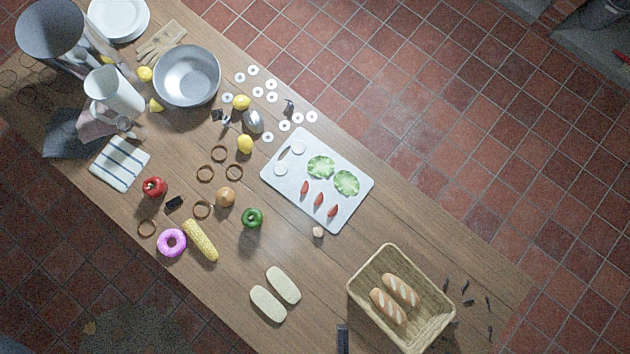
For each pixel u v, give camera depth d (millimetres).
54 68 1105
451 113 2126
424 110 2128
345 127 2103
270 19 2239
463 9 2264
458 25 2241
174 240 1232
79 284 1917
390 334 1096
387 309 1140
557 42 2215
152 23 1396
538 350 1870
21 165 2043
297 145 1285
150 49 1361
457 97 2146
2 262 1937
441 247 1235
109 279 1924
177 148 1297
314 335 1176
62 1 1099
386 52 2201
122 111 1238
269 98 1335
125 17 1359
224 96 1335
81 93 1336
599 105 2143
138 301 1903
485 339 1177
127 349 1855
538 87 2163
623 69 2104
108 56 1198
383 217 1254
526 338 1881
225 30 2223
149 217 1247
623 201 2029
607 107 2141
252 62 1366
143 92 1339
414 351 1168
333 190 1260
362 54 2197
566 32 2160
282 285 1184
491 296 1204
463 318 1190
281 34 2219
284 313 1172
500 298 1203
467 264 1224
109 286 1917
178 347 1858
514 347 1872
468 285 1211
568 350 1871
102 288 1914
